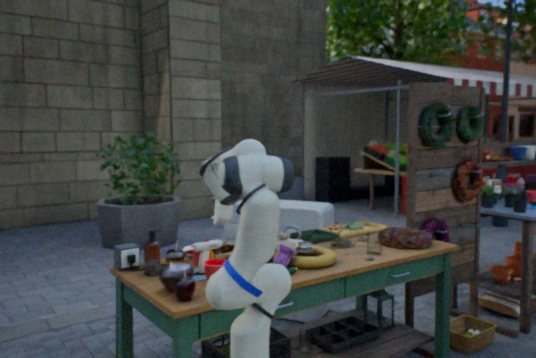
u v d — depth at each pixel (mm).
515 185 4078
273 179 1342
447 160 3449
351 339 2835
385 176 11167
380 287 2553
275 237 1336
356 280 2444
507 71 7314
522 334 3599
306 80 9780
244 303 1362
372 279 2513
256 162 1336
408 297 3303
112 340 3476
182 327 1887
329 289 2338
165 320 1998
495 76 9197
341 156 10088
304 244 2493
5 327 3737
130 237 5944
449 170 3471
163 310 1909
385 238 2854
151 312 2116
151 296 2006
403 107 11652
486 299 4035
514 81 8470
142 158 6803
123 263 2351
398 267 2628
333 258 2440
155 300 1970
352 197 10092
